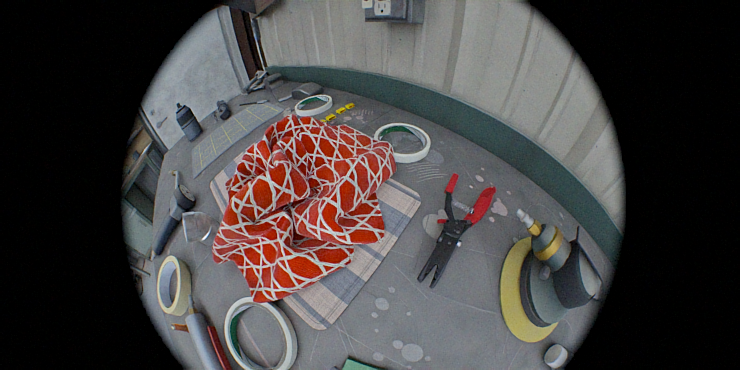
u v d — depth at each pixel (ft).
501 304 0.466
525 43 0.423
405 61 1.046
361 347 0.436
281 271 0.478
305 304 0.503
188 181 0.882
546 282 0.358
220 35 2.126
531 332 0.351
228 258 0.546
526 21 0.313
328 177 0.684
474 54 0.664
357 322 0.485
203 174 0.906
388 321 0.485
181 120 0.989
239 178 0.595
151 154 2.655
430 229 0.665
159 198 0.806
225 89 3.556
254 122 1.209
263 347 0.403
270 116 1.231
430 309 0.500
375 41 1.035
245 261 0.569
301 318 0.484
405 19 0.607
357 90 1.315
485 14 0.427
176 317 0.360
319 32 1.210
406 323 0.479
